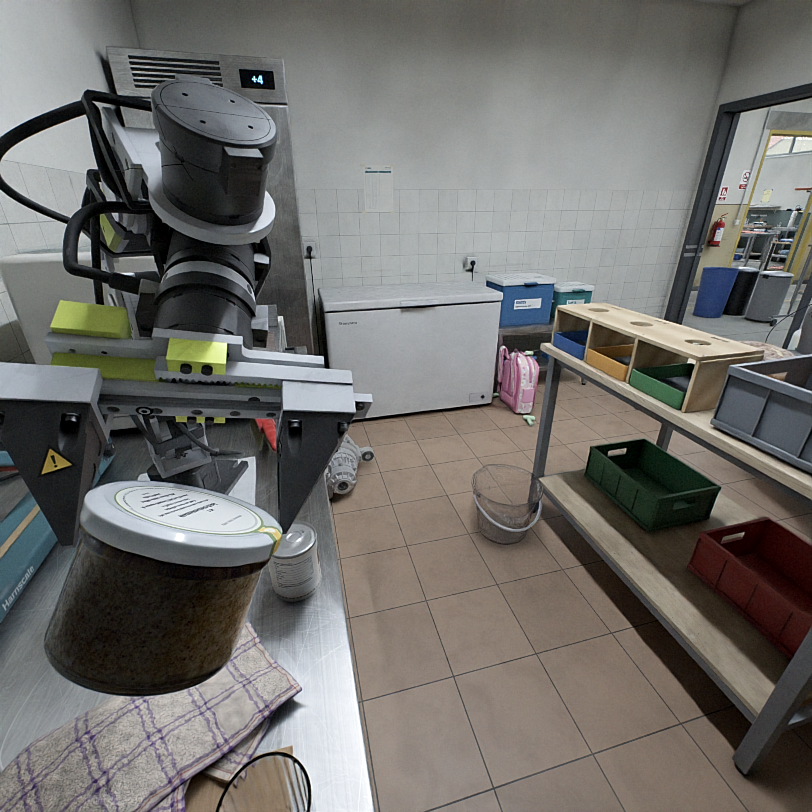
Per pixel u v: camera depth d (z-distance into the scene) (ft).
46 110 4.310
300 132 8.918
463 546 6.169
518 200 10.670
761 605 4.068
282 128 6.585
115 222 1.122
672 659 4.613
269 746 1.356
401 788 3.604
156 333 0.721
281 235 7.206
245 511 0.718
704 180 11.379
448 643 4.799
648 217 11.777
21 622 1.770
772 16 9.464
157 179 0.815
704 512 5.531
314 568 1.856
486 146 9.953
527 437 9.070
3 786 1.169
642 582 4.681
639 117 10.571
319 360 0.856
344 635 1.706
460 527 6.536
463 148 9.846
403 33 8.659
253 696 1.421
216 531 0.580
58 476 0.624
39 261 2.668
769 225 36.845
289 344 8.014
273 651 1.646
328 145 9.143
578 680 4.415
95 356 0.729
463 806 3.493
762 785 3.606
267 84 6.321
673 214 11.934
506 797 3.545
